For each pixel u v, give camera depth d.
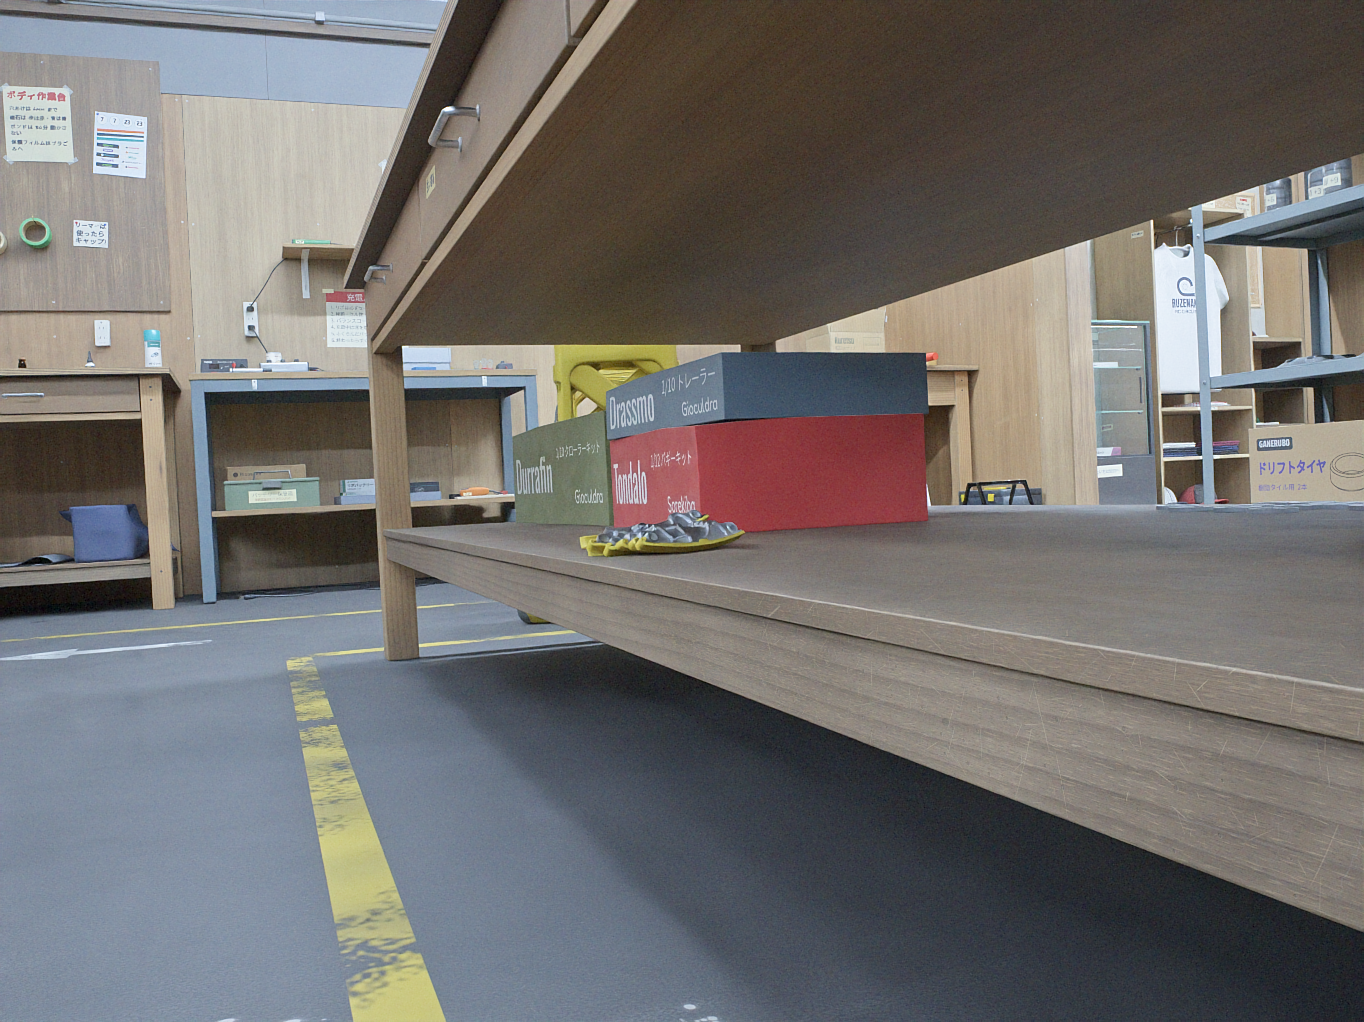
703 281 1.633
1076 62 0.818
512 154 0.961
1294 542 0.666
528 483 2.051
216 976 0.723
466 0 0.945
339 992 0.692
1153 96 0.901
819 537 1.011
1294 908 0.744
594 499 1.727
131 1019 0.665
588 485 1.747
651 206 1.183
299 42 4.207
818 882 0.846
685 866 0.897
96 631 2.954
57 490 3.929
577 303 1.768
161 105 4.040
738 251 1.434
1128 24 0.750
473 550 1.239
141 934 0.801
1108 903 0.773
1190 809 0.295
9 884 0.923
